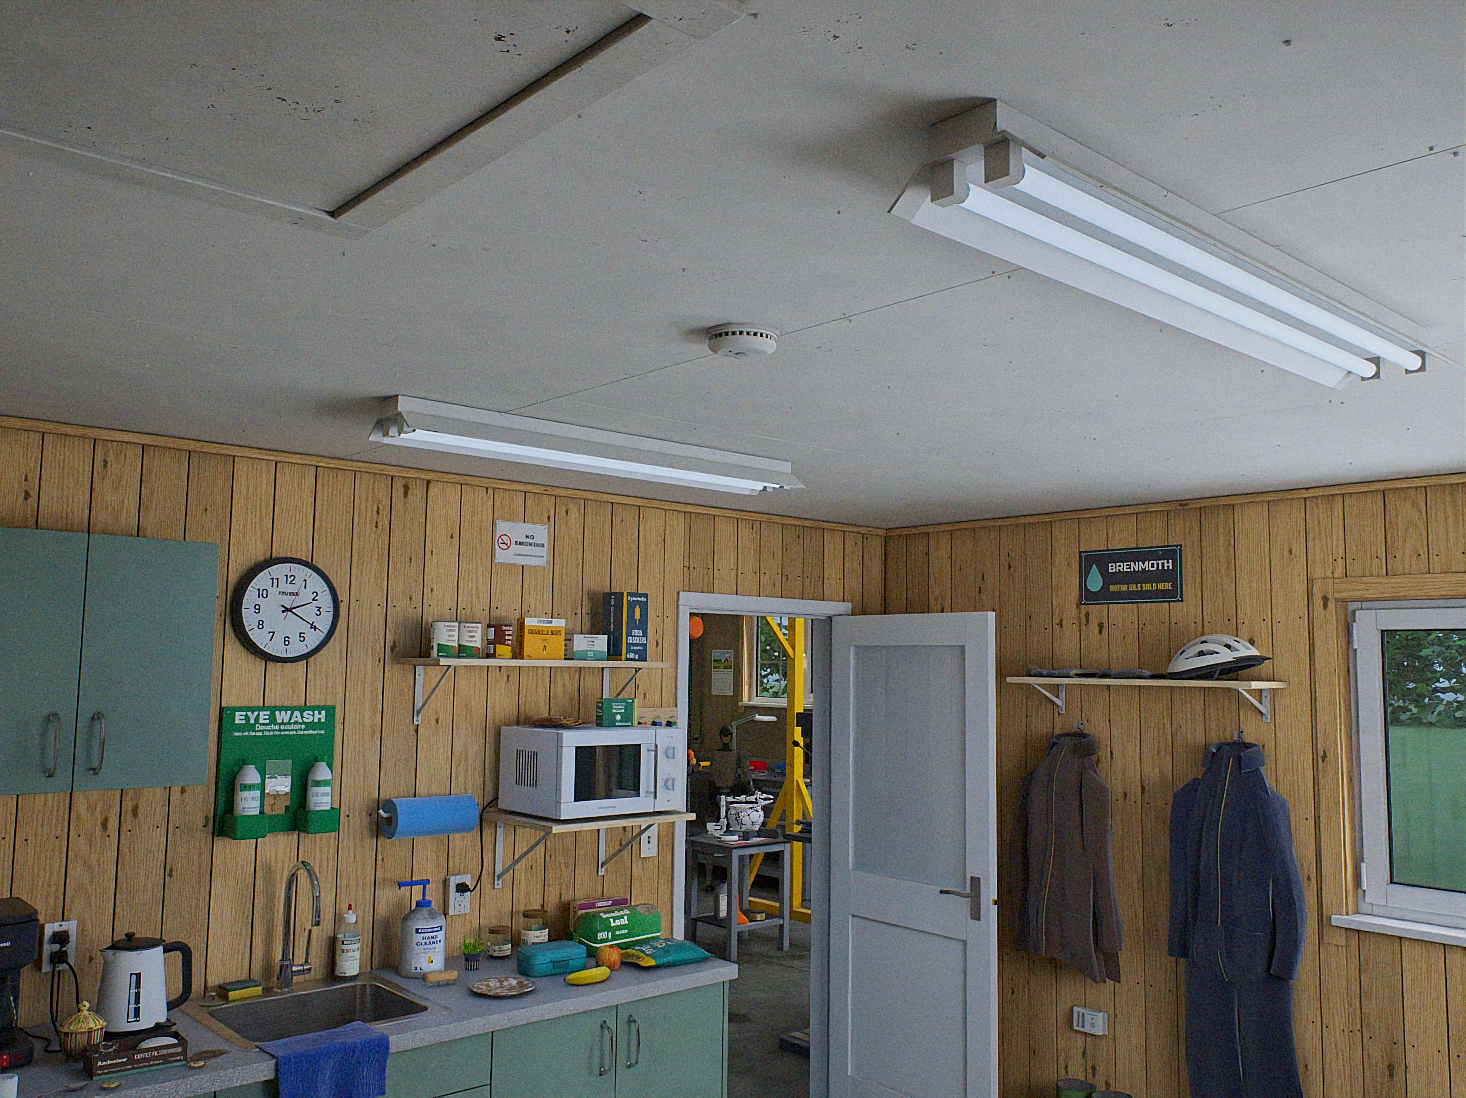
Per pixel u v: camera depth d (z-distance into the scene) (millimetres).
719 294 1930
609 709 3869
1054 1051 4386
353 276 1865
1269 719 3889
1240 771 3834
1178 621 4154
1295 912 3678
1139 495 4067
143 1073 2627
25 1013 2948
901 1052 4497
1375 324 1755
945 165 1312
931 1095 4375
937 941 4405
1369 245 1668
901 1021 4508
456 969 3554
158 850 3172
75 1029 2682
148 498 3210
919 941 4470
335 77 1217
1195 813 3911
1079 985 4332
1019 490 3995
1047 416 2822
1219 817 3828
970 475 3698
